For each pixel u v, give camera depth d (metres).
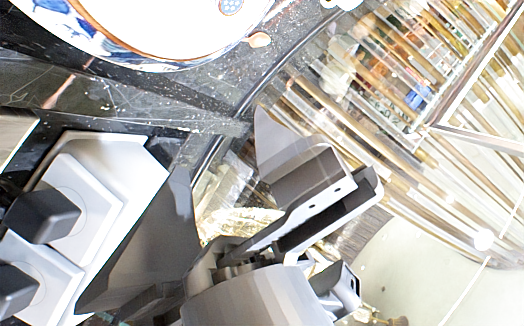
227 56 0.156
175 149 0.147
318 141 0.062
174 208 0.060
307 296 0.059
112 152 0.077
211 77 0.150
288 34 0.242
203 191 0.244
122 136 0.091
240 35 0.090
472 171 0.715
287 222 0.058
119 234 0.068
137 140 0.110
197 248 0.065
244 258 0.054
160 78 0.085
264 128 0.073
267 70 0.258
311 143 0.061
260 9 0.091
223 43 0.081
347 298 0.103
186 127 0.113
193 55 0.065
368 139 0.629
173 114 0.092
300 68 0.365
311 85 0.552
